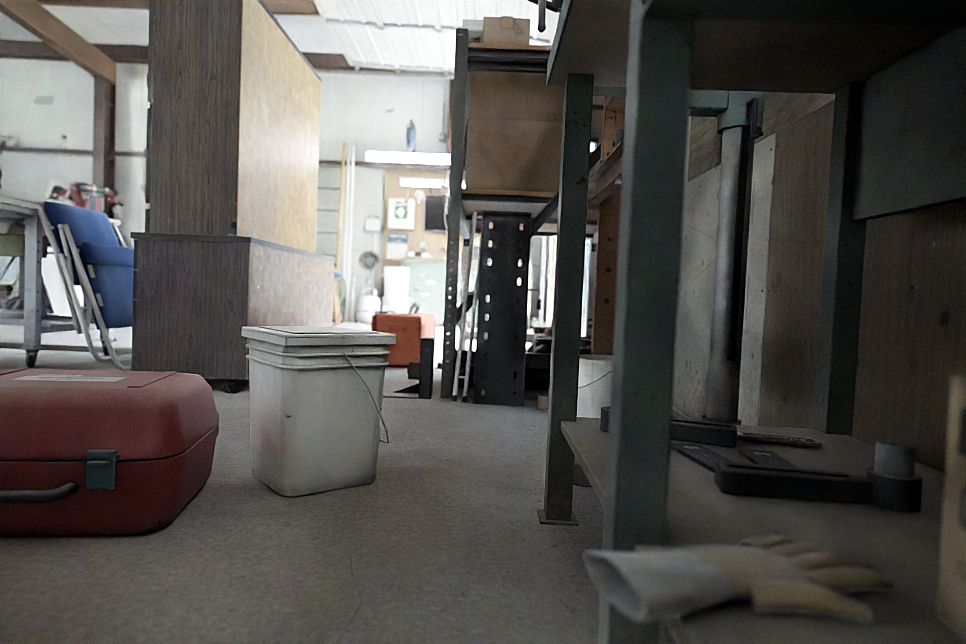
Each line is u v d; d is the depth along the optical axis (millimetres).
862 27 944
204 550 1018
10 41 8616
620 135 1958
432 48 7293
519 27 2642
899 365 1193
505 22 2634
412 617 836
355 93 8744
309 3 7233
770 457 957
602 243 2421
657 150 590
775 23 942
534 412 2377
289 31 7959
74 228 3058
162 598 859
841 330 1185
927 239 1133
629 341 597
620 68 1146
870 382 1279
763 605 466
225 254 2459
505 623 831
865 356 1299
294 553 1021
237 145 2507
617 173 2058
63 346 3719
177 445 1077
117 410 1039
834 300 1185
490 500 1328
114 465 1014
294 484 1289
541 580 962
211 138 2508
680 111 588
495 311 2538
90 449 1020
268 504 1245
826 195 1478
